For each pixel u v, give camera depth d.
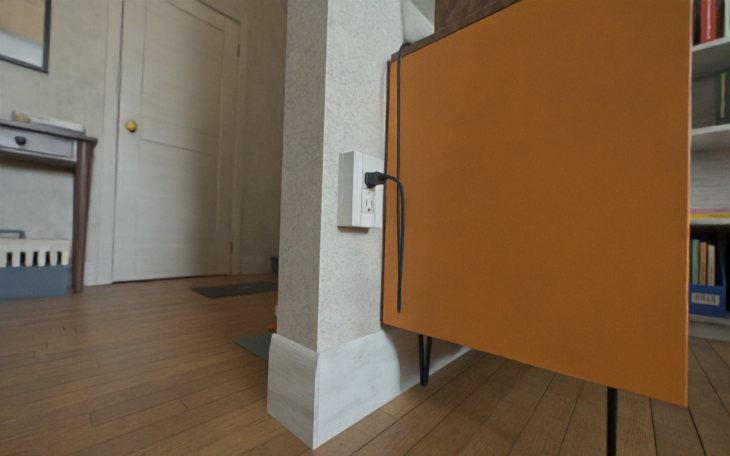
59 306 1.232
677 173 0.306
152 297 1.455
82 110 1.697
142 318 1.096
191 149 2.119
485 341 0.432
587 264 0.354
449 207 0.477
